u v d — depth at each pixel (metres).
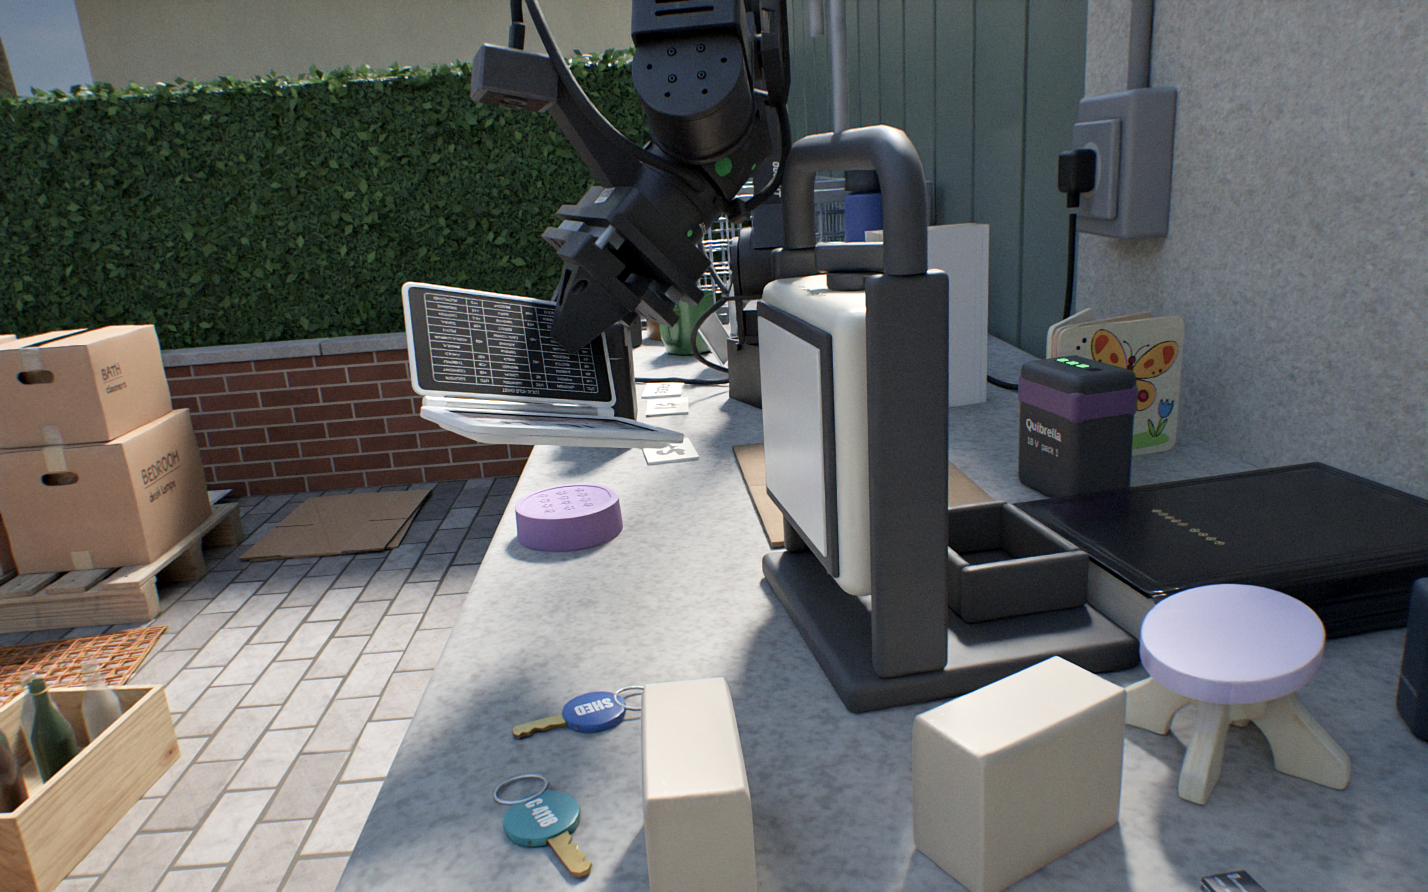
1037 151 1.154
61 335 2.651
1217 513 0.552
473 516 3.178
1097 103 0.877
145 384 2.706
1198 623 0.393
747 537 0.669
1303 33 0.653
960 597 0.495
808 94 2.822
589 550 0.666
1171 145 0.827
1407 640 0.408
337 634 2.401
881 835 0.368
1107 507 0.573
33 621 2.533
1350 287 0.627
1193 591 0.423
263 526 3.223
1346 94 0.617
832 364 0.421
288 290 3.510
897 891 0.339
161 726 1.862
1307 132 0.657
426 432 3.514
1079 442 0.661
